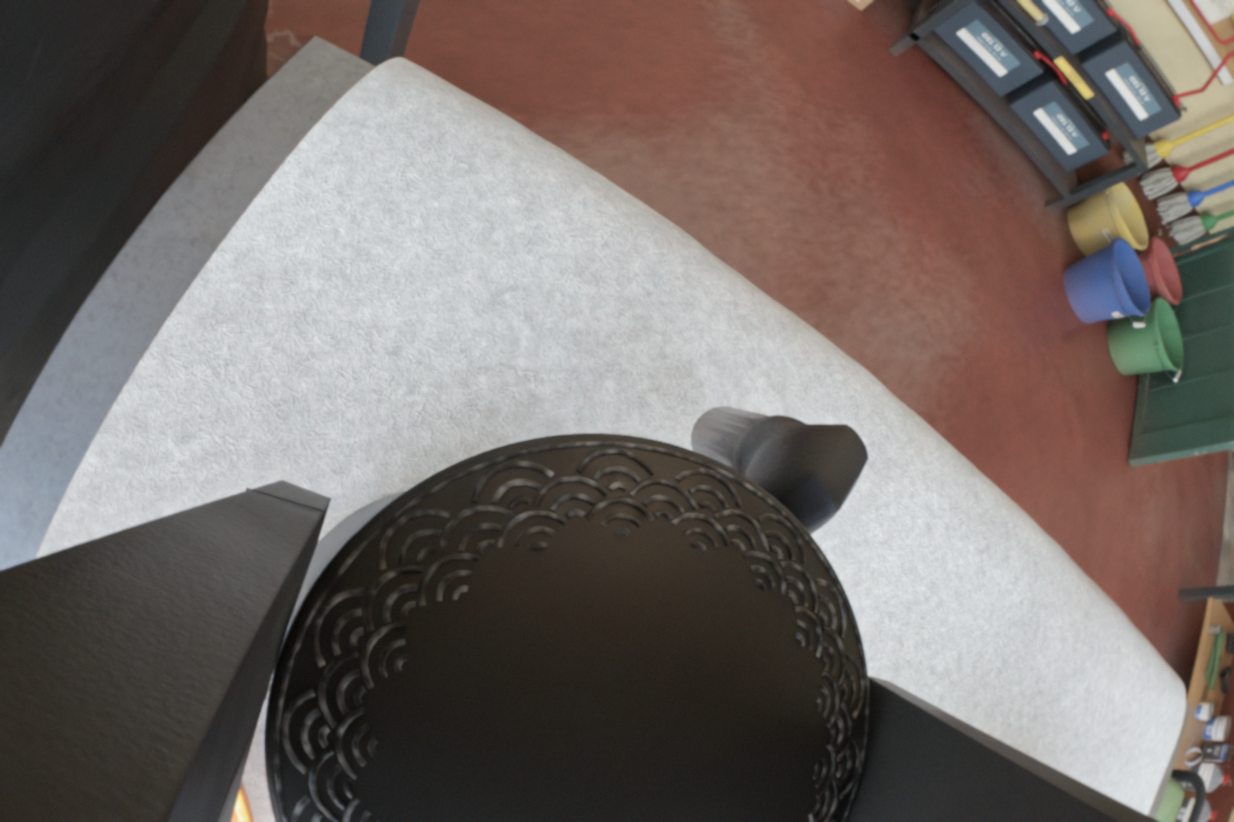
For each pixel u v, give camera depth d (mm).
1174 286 2027
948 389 1649
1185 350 1952
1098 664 287
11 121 158
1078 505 1838
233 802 56
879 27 1836
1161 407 1966
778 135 1565
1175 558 2136
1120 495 1964
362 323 187
